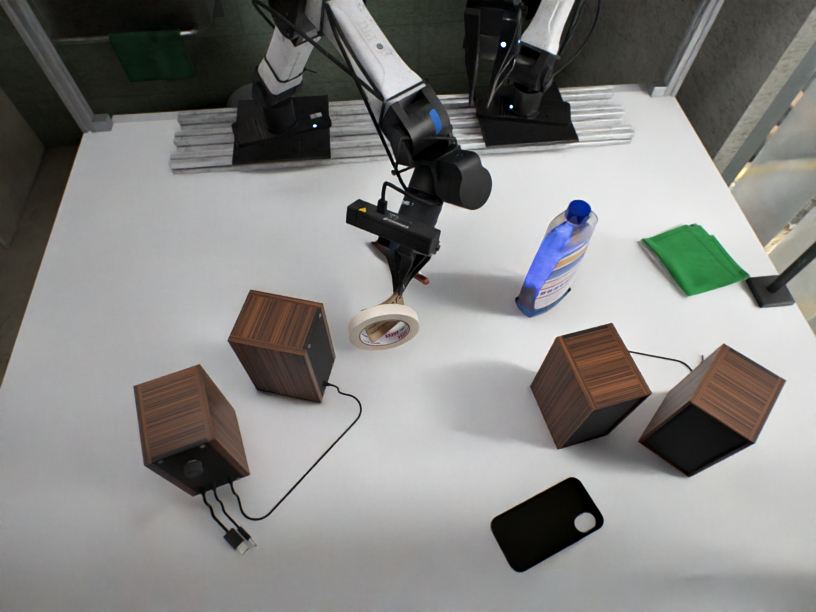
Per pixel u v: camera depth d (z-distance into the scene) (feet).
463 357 2.809
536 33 3.188
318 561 2.282
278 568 2.267
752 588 2.239
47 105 6.994
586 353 2.211
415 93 2.254
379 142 3.549
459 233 3.262
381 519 2.375
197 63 6.750
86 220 3.296
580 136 3.595
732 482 2.473
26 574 2.248
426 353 2.820
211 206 3.366
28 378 2.727
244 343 2.224
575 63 6.542
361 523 2.365
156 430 2.022
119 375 2.740
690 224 3.314
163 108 7.239
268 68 3.002
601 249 3.203
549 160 3.611
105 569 2.260
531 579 2.251
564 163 3.596
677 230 3.269
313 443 2.557
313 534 2.340
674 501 2.425
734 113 3.919
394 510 2.396
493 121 3.641
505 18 2.211
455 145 2.291
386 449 2.544
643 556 2.302
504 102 3.700
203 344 2.839
